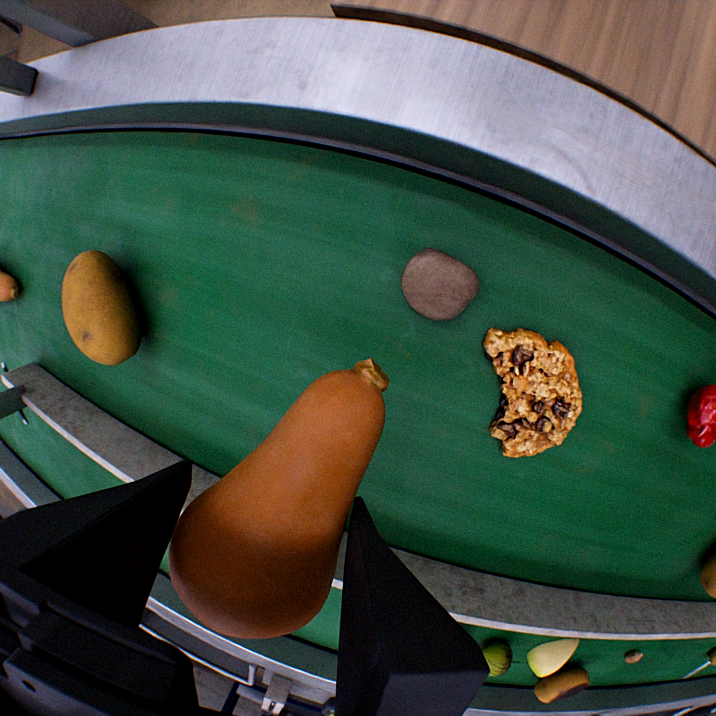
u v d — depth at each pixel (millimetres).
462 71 107
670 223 112
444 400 216
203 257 209
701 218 107
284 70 117
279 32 108
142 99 127
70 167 196
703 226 108
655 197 110
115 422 275
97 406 287
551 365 181
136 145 184
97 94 126
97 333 189
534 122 111
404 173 171
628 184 111
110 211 207
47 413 237
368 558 79
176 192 194
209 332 229
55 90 126
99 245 219
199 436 267
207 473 272
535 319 188
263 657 341
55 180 203
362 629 64
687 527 220
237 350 229
